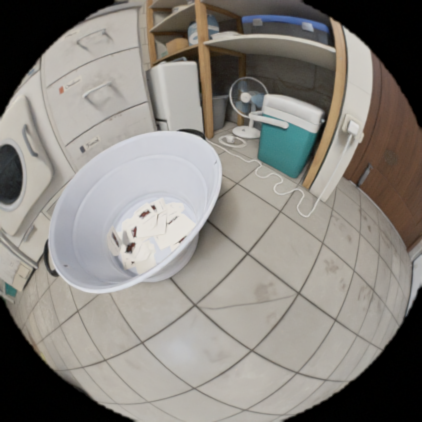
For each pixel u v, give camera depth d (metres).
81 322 0.203
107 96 0.287
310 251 0.355
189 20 0.271
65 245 0.191
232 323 0.259
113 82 0.264
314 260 0.334
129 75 0.285
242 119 0.910
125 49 0.183
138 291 0.313
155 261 0.366
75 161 0.333
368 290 0.193
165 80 0.384
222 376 0.153
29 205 0.201
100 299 0.278
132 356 0.176
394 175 0.224
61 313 0.188
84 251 0.245
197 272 0.351
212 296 0.309
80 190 0.303
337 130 0.271
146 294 0.309
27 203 0.189
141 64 0.287
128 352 0.183
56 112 0.165
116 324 0.237
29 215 0.222
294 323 0.230
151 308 0.285
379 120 0.177
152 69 0.350
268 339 0.216
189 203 0.446
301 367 0.119
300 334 0.202
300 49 0.184
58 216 0.208
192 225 0.429
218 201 0.498
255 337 0.227
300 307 0.256
